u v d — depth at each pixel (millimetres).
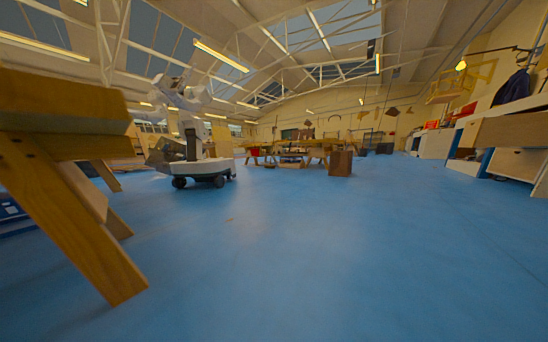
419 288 365
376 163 2791
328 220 718
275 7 3733
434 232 589
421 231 599
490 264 427
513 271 401
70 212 332
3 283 429
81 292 391
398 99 7312
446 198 936
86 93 225
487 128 976
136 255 525
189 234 645
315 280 398
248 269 444
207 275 428
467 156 1820
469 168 1546
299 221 720
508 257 450
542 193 880
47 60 4449
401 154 4804
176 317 323
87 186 420
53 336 297
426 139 3133
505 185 1150
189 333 293
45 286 414
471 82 3785
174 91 674
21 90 187
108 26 3947
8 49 3955
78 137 379
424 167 2128
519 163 1034
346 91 8561
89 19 3712
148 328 304
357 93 8267
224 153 4829
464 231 587
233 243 571
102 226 371
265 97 9698
